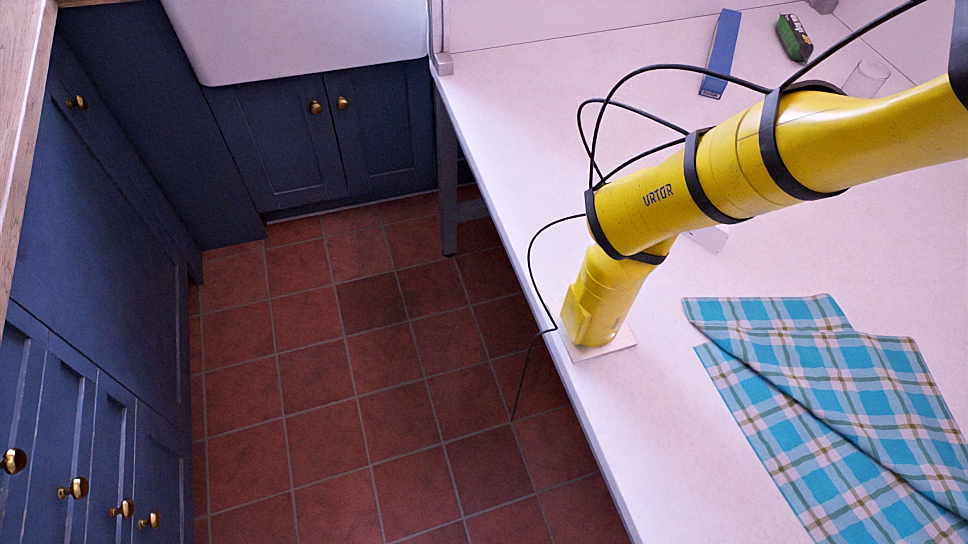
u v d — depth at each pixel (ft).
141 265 4.432
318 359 5.480
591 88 4.204
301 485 4.812
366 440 5.060
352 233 6.391
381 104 5.320
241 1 3.993
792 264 3.355
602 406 2.768
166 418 4.146
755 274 3.295
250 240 6.212
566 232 3.390
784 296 3.217
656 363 2.921
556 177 3.651
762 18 4.900
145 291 4.387
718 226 3.228
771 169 1.388
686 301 3.148
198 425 5.048
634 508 2.503
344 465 4.923
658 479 2.582
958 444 2.764
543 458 5.063
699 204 1.652
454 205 5.563
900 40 4.500
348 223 6.470
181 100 4.630
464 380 5.446
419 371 5.471
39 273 3.031
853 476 2.641
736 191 1.527
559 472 5.000
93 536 2.910
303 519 4.657
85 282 3.494
